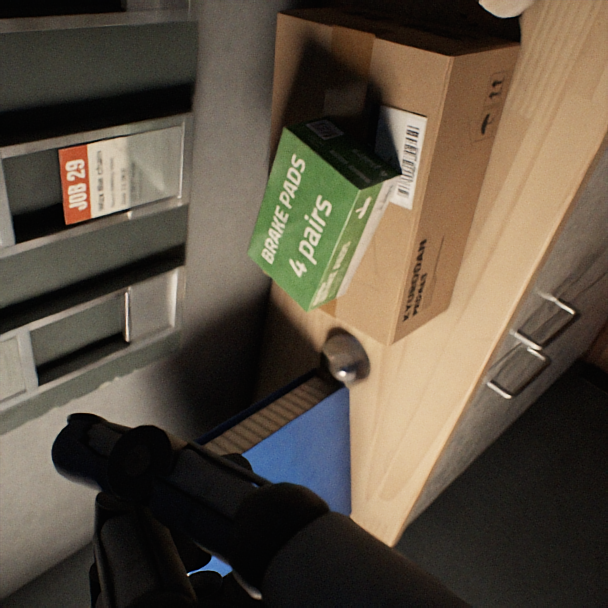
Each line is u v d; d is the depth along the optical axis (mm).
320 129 557
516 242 621
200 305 846
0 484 758
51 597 919
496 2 500
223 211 769
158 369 860
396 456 881
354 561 102
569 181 561
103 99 540
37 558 911
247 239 838
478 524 1151
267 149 763
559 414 1425
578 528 1184
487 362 708
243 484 124
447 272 660
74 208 560
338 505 977
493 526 1154
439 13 589
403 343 787
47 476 816
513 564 1098
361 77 536
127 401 850
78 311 632
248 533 112
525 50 545
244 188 773
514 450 1313
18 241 538
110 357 710
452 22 583
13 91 480
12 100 483
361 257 613
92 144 535
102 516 144
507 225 621
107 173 564
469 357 719
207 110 657
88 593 933
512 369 898
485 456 1286
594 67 511
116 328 722
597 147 534
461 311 702
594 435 1391
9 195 527
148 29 533
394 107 525
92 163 546
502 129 587
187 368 912
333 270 586
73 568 958
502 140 592
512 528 1158
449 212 596
